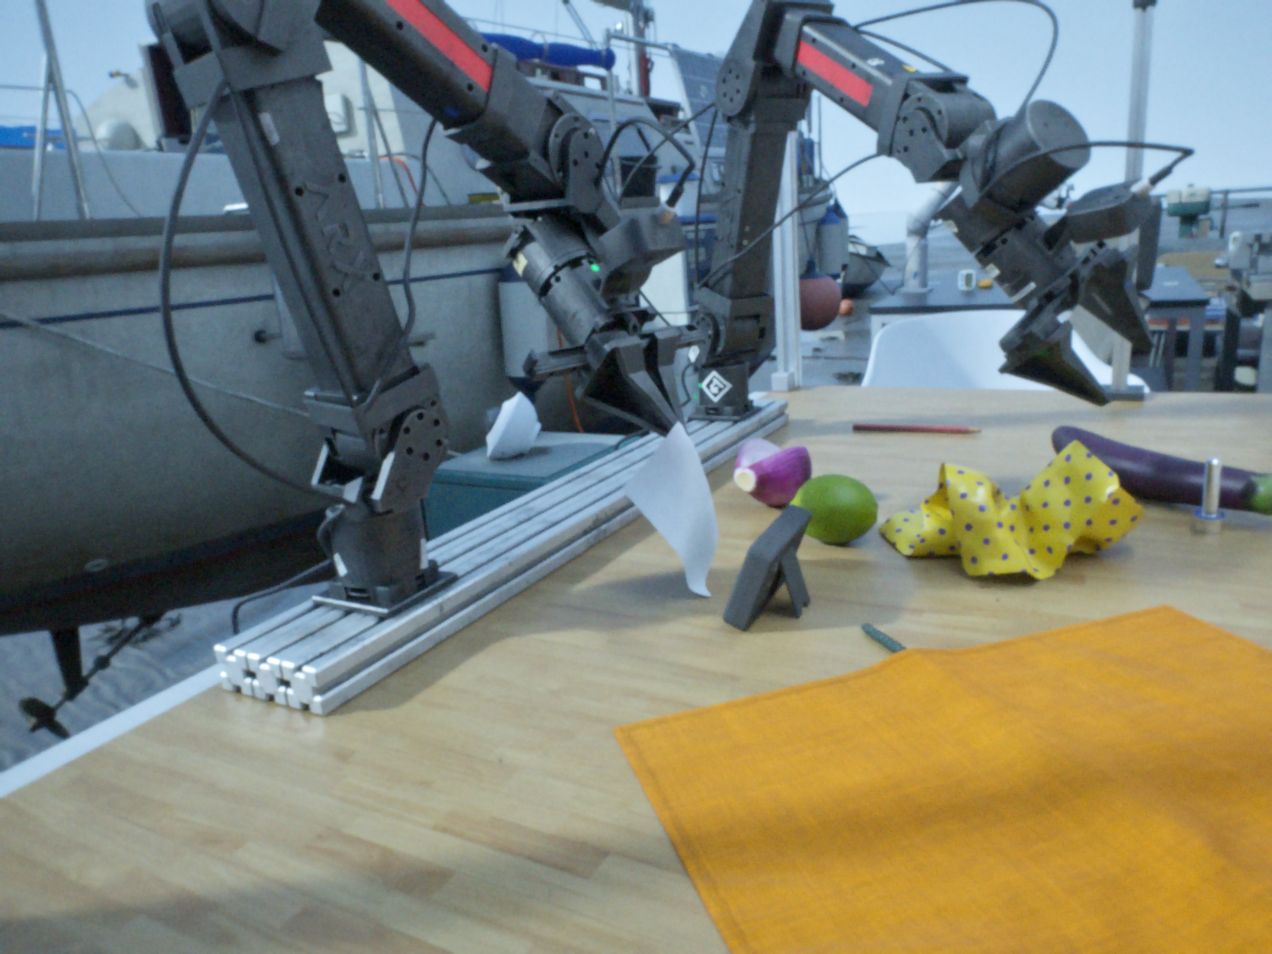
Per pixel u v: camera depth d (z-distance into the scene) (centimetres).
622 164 376.8
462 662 58.4
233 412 235.4
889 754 45.0
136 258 204.1
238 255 221.9
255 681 55.2
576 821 41.8
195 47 50.0
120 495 226.1
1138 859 36.2
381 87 308.5
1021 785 41.6
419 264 269.4
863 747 45.7
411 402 58.8
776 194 98.7
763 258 102.0
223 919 37.2
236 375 231.4
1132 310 75.3
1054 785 41.0
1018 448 99.0
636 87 629.5
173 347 43.0
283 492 266.7
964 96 74.1
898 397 130.3
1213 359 597.9
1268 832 37.5
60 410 202.9
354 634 56.8
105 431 212.8
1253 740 43.8
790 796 42.3
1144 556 67.3
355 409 55.6
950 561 69.1
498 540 72.0
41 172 196.0
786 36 86.0
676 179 293.0
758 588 58.0
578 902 36.7
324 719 52.6
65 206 211.2
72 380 202.3
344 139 322.0
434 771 46.6
